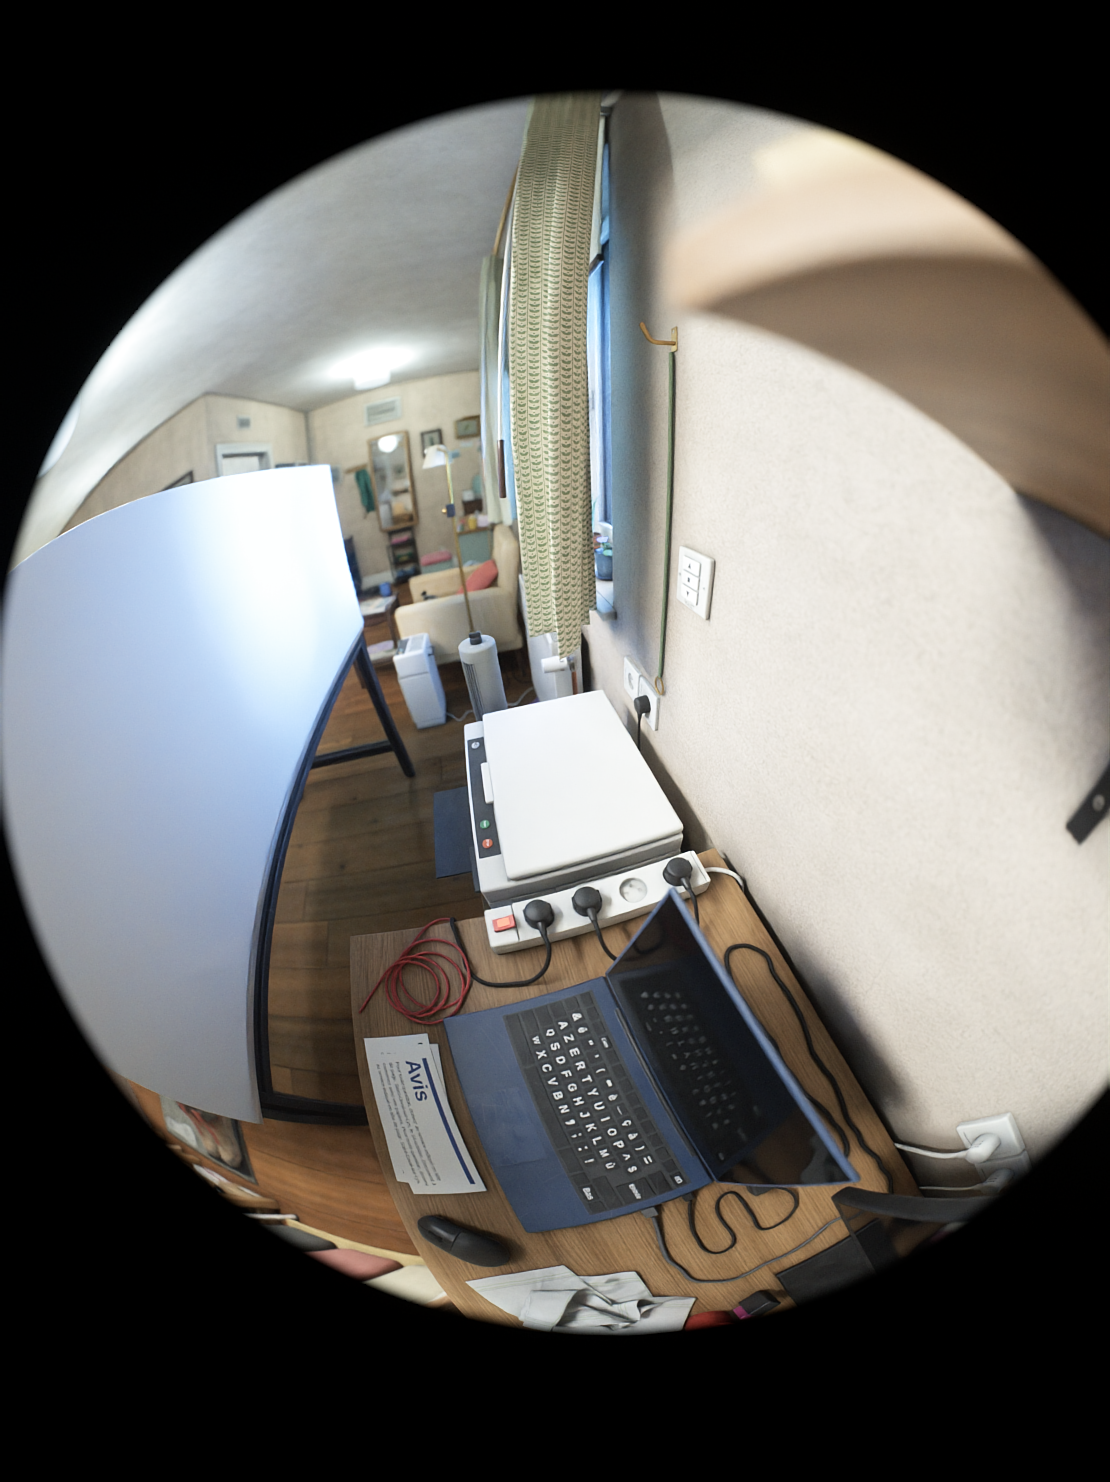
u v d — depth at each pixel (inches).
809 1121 5.19
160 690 10.44
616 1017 14.34
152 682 9.76
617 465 26.14
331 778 65.04
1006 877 6.08
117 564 5.87
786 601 14.00
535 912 17.23
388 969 15.37
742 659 17.91
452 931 18.10
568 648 23.95
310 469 29.68
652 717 30.40
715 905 19.63
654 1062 11.76
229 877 13.56
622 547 29.39
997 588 5.81
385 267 27.78
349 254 18.19
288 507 25.88
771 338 2.13
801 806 15.52
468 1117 9.80
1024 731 5.72
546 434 18.80
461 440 144.63
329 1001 31.69
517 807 24.23
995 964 5.75
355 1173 11.96
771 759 17.21
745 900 19.72
